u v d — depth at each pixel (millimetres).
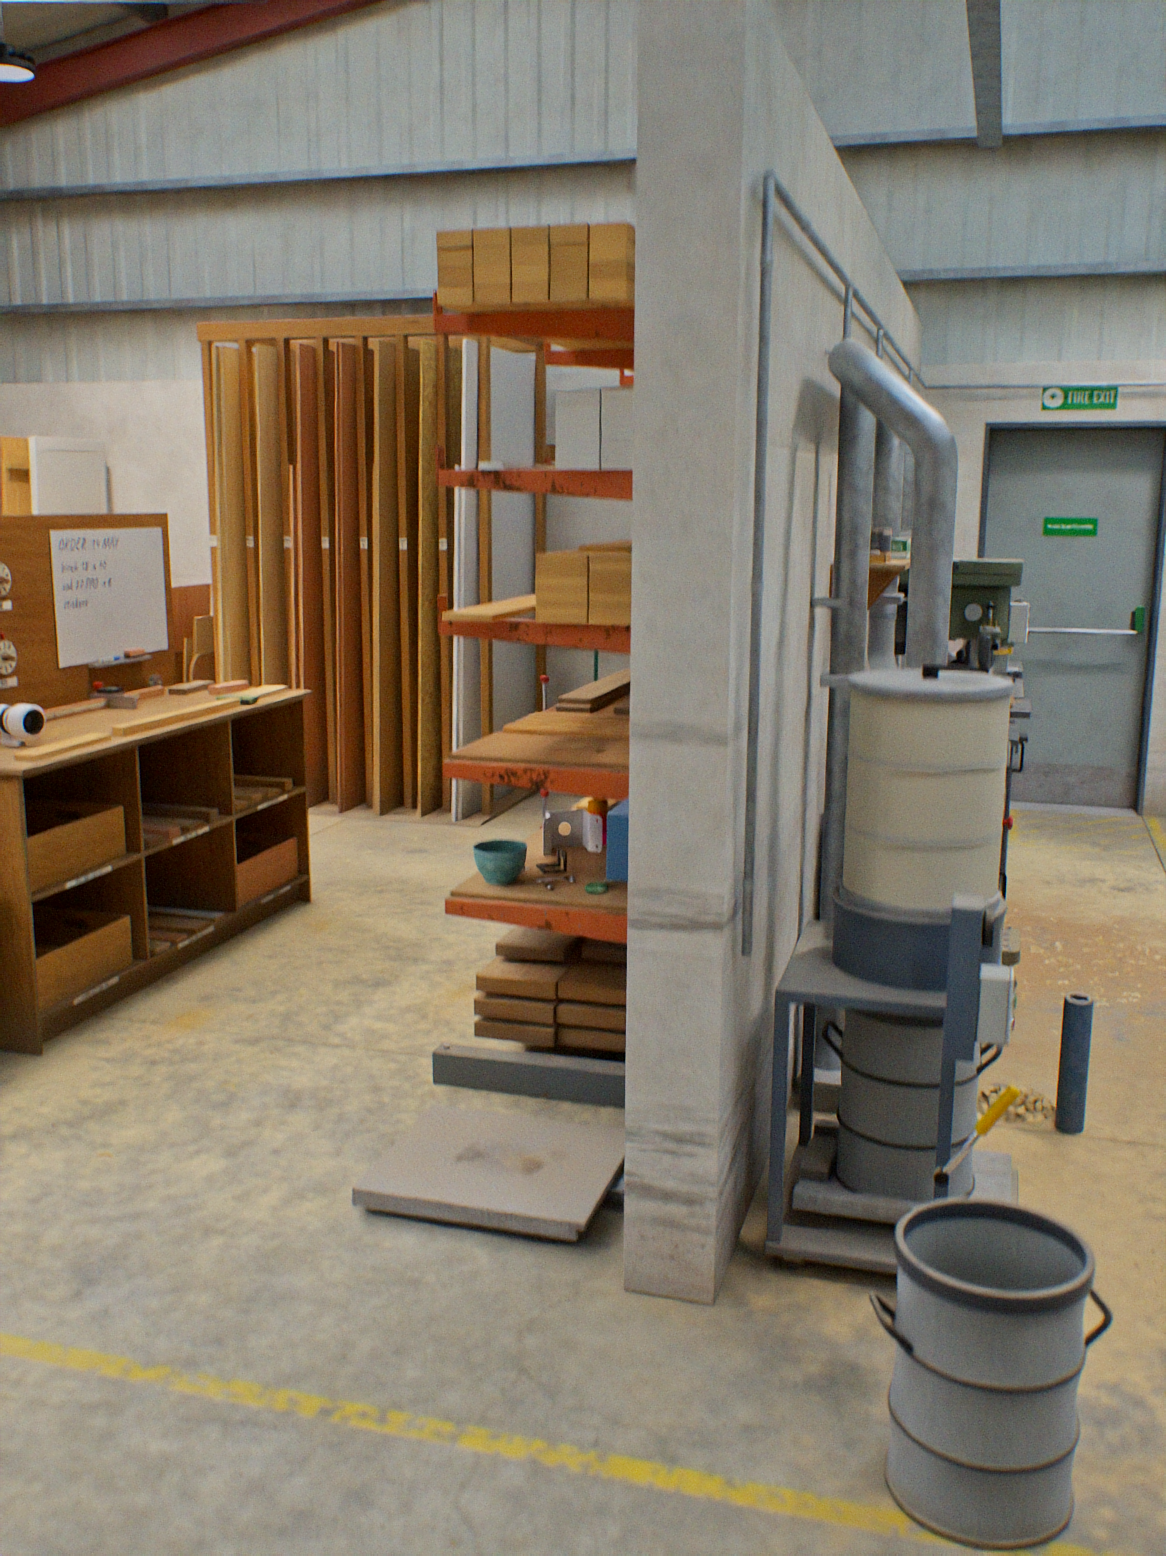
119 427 9065
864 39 7592
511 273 3499
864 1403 2696
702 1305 3021
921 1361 2328
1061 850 6980
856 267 4419
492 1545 2325
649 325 2675
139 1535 2343
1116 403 7392
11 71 7277
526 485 3756
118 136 8907
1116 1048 4455
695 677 2776
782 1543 2333
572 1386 2743
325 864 6640
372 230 8545
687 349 2663
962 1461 2304
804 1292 3072
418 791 7514
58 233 9140
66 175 9057
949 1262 2546
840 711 3880
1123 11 7223
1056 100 7387
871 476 3772
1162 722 7622
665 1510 2408
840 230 3983
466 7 8140
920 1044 3065
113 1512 2396
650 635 2786
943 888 2978
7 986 4332
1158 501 7569
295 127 8571
